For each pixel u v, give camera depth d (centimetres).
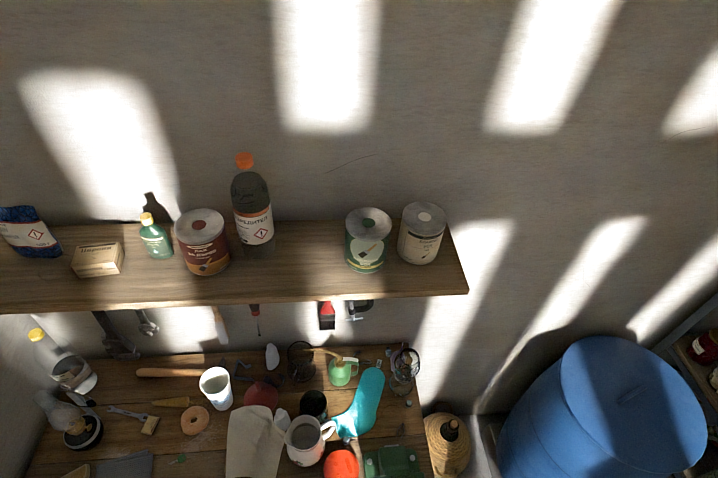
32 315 126.6
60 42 71.9
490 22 76.1
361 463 127.7
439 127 91.4
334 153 93.8
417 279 94.4
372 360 151.5
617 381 142.2
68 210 98.6
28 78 75.7
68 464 122.8
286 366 147.9
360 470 126.3
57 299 85.2
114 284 88.6
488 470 207.4
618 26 78.9
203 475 122.9
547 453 149.3
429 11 73.8
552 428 145.1
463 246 121.8
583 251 128.9
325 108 85.6
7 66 73.9
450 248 101.7
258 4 70.4
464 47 79.0
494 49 79.9
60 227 98.8
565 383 140.6
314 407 137.9
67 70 75.3
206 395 126.7
